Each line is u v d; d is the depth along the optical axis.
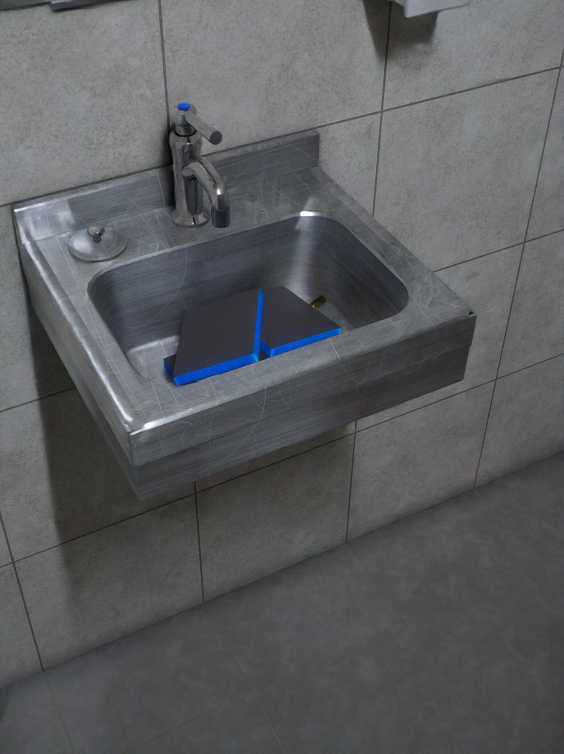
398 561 1.877
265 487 1.682
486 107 1.395
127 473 1.005
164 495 1.570
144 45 1.094
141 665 1.706
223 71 1.161
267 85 1.201
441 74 1.320
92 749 1.592
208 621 1.774
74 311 1.063
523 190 1.538
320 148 1.299
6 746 1.595
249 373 0.992
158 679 1.687
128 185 1.175
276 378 0.985
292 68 1.204
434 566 1.869
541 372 1.874
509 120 1.432
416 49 1.275
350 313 1.235
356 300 1.214
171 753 1.589
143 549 1.627
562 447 2.087
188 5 1.091
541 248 1.647
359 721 1.633
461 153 1.426
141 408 0.953
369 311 1.193
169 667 1.704
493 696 1.669
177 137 1.117
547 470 2.055
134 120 1.144
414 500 1.935
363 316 1.208
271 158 1.251
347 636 1.753
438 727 1.626
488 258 1.597
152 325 1.197
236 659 1.717
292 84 1.218
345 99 1.270
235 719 1.633
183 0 1.084
